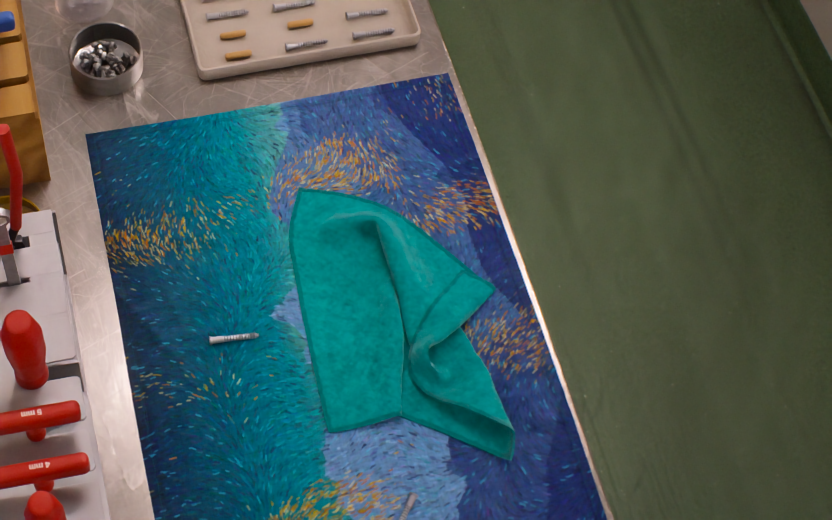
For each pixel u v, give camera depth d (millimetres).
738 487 2293
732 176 2614
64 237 1561
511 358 1456
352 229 1530
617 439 2352
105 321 1504
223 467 1410
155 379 1465
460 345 1456
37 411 1267
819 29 2646
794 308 2462
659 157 2644
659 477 2312
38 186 1597
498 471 1392
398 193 1568
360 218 1524
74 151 1620
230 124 1628
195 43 1688
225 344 1482
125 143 1621
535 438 1408
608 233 2563
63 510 1179
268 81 1658
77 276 1534
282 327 1489
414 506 1378
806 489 2282
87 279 1532
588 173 2633
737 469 2310
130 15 1720
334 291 1505
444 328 1451
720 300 2479
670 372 2411
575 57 2776
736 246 2535
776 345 2426
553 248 2553
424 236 1535
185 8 1693
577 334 2460
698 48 2775
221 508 1388
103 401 1456
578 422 1416
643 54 2773
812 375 2391
